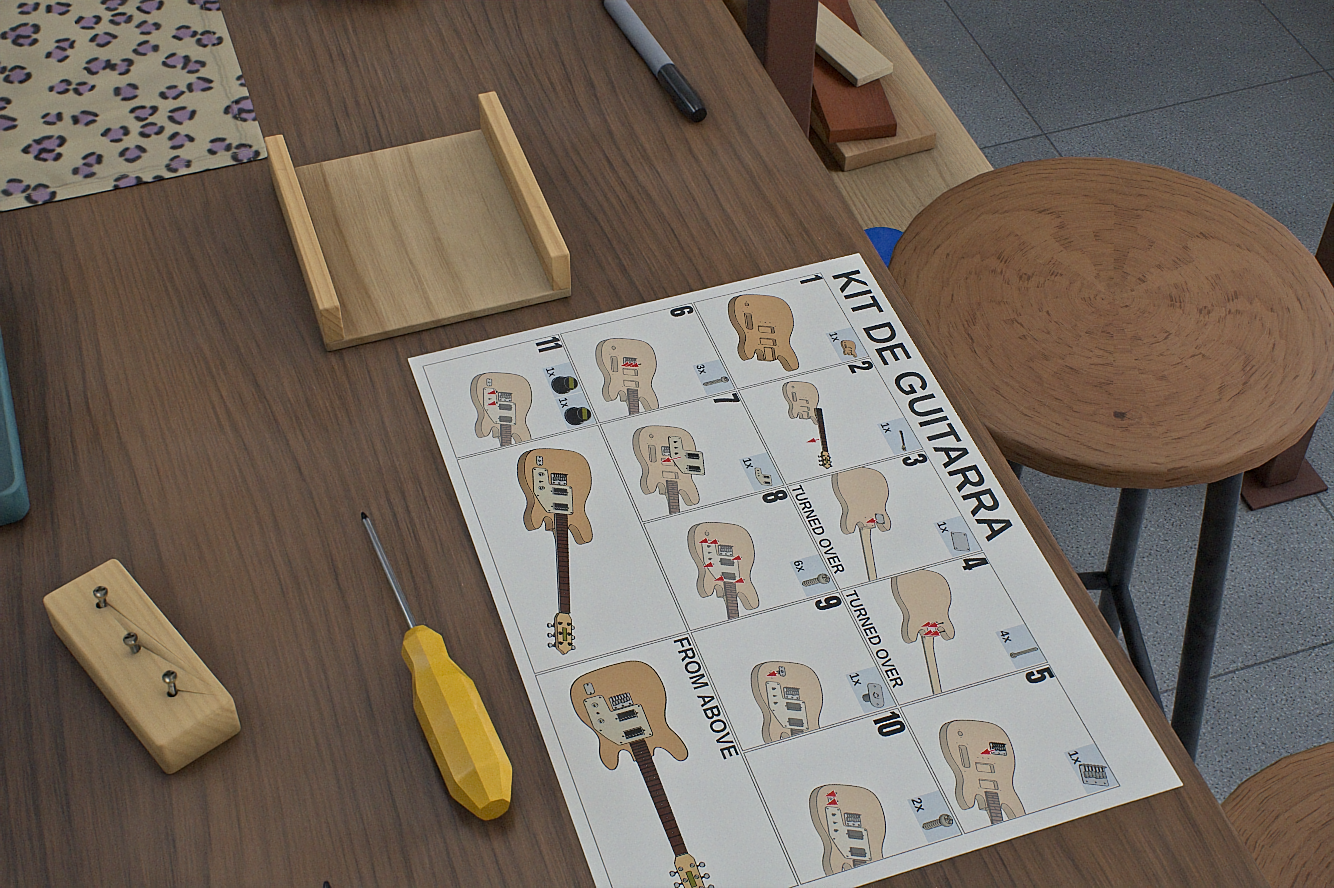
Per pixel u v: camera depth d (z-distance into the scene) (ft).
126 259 3.354
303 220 3.278
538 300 3.281
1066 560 2.921
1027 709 2.735
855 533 2.950
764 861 2.570
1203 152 7.942
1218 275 4.262
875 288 3.315
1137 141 7.988
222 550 2.922
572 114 3.632
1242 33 8.489
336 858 2.572
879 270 3.348
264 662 2.784
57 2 3.850
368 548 2.926
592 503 2.986
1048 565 2.910
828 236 3.407
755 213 3.447
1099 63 8.340
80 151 3.543
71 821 2.608
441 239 3.366
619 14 3.788
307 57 3.743
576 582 2.883
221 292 3.301
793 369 3.184
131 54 3.739
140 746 2.688
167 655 2.703
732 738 2.699
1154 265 4.282
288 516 2.968
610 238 3.400
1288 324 4.159
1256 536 6.576
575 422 3.101
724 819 2.612
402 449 3.062
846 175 6.879
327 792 2.640
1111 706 2.740
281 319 3.258
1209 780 5.926
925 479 3.024
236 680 2.763
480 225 3.391
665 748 2.688
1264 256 4.304
